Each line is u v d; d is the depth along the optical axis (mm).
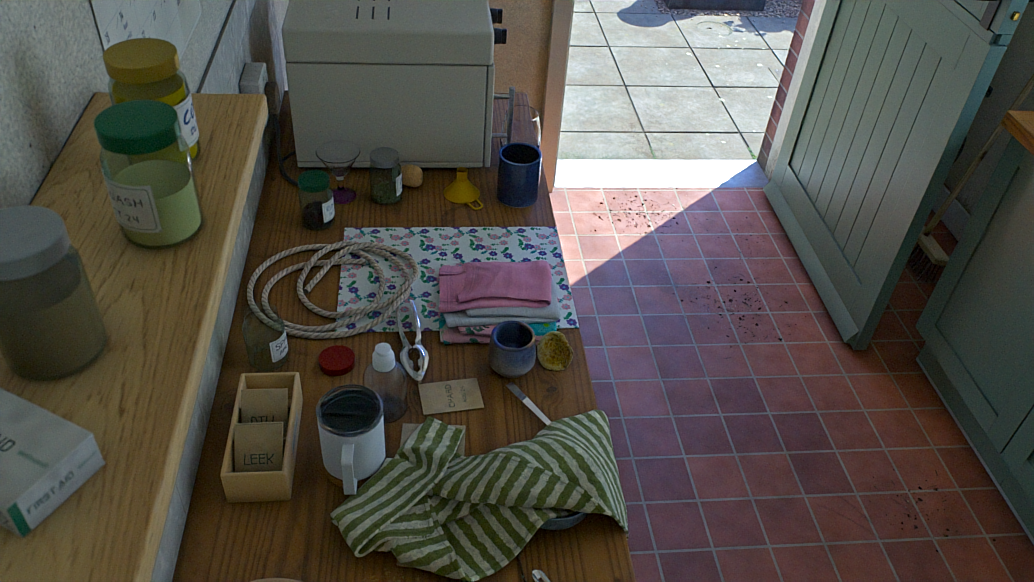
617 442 2443
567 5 2899
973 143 3239
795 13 4996
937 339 2564
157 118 621
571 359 1375
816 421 2551
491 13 1746
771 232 3285
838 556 2198
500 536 1112
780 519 2275
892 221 2546
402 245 1606
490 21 1649
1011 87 3028
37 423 493
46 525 475
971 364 2420
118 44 708
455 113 1715
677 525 2241
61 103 769
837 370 2724
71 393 549
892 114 2560
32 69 712
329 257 1569
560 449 1174
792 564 2172
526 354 1319
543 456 1162
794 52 3302
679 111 3992
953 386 2594
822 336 2844
